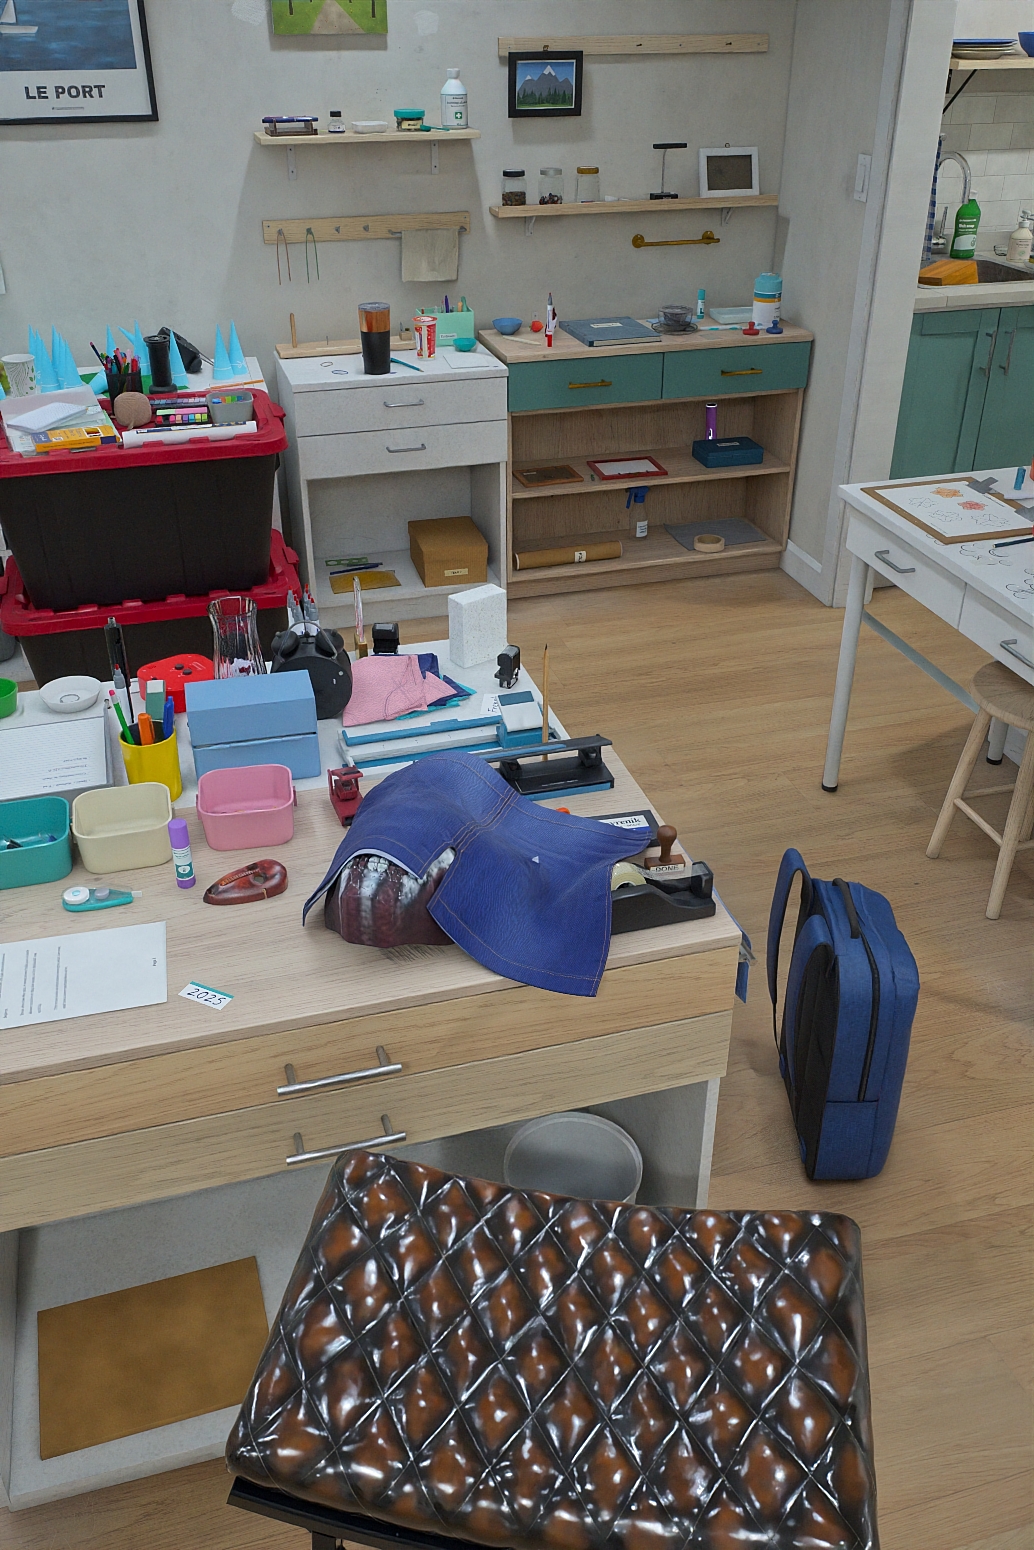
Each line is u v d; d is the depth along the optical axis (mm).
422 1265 1071
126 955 1436
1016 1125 2249
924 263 4137
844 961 1952
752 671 3716
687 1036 1528
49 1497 1691
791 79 3870
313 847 1617
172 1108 1367
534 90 3678
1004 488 2803
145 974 1409
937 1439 1767
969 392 3910
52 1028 1339
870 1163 2101
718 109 3863
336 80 3550
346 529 4158
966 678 3677
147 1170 1400
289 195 3658
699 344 3850
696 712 3510
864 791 3169
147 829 1550
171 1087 1353
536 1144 1888
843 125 3638
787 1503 898
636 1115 1915
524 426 4158
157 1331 1809
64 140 3443
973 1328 1912
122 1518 1678
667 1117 1776
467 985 1397
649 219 3966
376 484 4113
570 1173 1932
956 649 3836
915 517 2639
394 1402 970
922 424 3926
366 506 4139
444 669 2076
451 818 1482
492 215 3834
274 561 3371
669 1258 1083
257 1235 1961
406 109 3583
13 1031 1336
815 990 2076
